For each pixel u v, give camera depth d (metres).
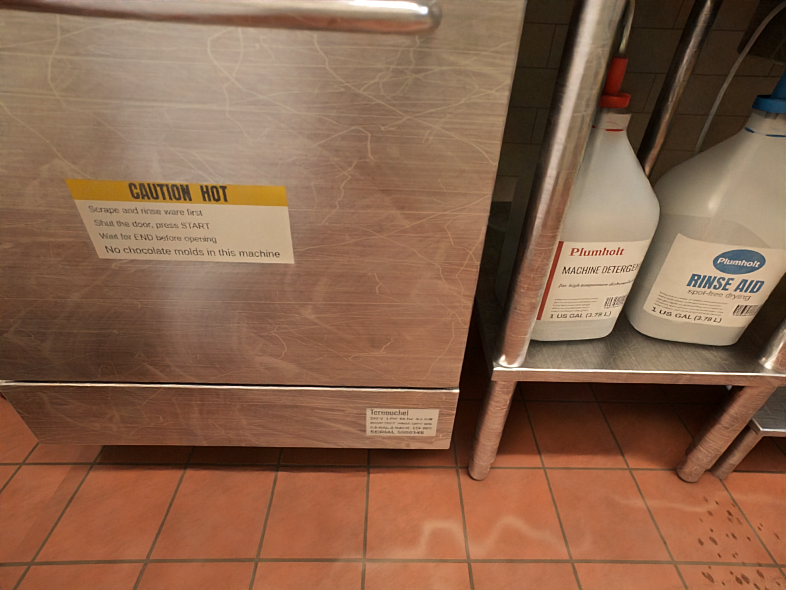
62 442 0.649
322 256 0.464
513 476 0.758
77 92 0.365
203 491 0.712
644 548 0.672
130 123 0.380
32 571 0.614
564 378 0.585
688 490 0.752
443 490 0.732
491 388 0.614
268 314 0.509
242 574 0.619
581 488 0.745
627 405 0.895
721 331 0.607
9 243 0.448
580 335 0.614
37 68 0.355
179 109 0.374
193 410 0.612
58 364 0.551
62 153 0.395
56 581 0.606
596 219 0.505
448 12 0.335
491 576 0.631
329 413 0.620
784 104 0.495
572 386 0.930
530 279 0.495
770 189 0.511
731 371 0.589
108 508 0.684
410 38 0.345
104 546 0.641
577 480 0.757
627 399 0.908
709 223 0.524
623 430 0.845
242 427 0.636
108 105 0.371
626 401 0.903
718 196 0.519
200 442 0.656
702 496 0.745
